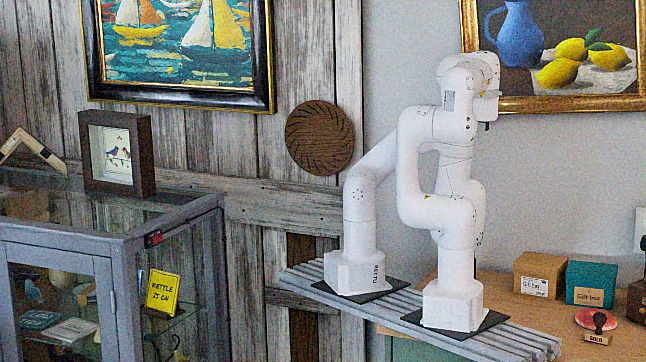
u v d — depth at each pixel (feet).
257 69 8.837
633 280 8.003
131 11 9.362
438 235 7.504
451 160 7.342
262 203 9.197
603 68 7.642
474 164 8.385
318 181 8.964
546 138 8.040
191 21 9.079
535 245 8.315
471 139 6.689
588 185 7.978
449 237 6.845
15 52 10.262
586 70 7.705
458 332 6.840
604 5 7.518
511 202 8.317
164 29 9.240
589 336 6.971
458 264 6.875
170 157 9.673
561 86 7.827
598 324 6.916
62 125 10.247
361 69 8.521
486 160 8.326
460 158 7.330
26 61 10.206
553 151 8.041
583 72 7.720
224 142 9.320
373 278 7.619
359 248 7.604
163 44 9.288
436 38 8.260
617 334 7.108
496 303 7.744
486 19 7.968
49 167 10.316
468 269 6.912
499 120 8.186
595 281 7.535
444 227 6.852
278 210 9.135
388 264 9.014
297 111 8.763
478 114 7.350
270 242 9.413
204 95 9.171
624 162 7.799
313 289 7.888
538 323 7.338
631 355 6.759
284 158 9.070
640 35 7.436
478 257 8.584
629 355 6.760
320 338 9.422
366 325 9.178
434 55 8.306
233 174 9.364
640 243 7.710
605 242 8.031
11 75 10.368
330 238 9.090
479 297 6.903
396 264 8.976
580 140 7.916
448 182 7.390
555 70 7.817
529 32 7.835
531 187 8.203
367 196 7.498
